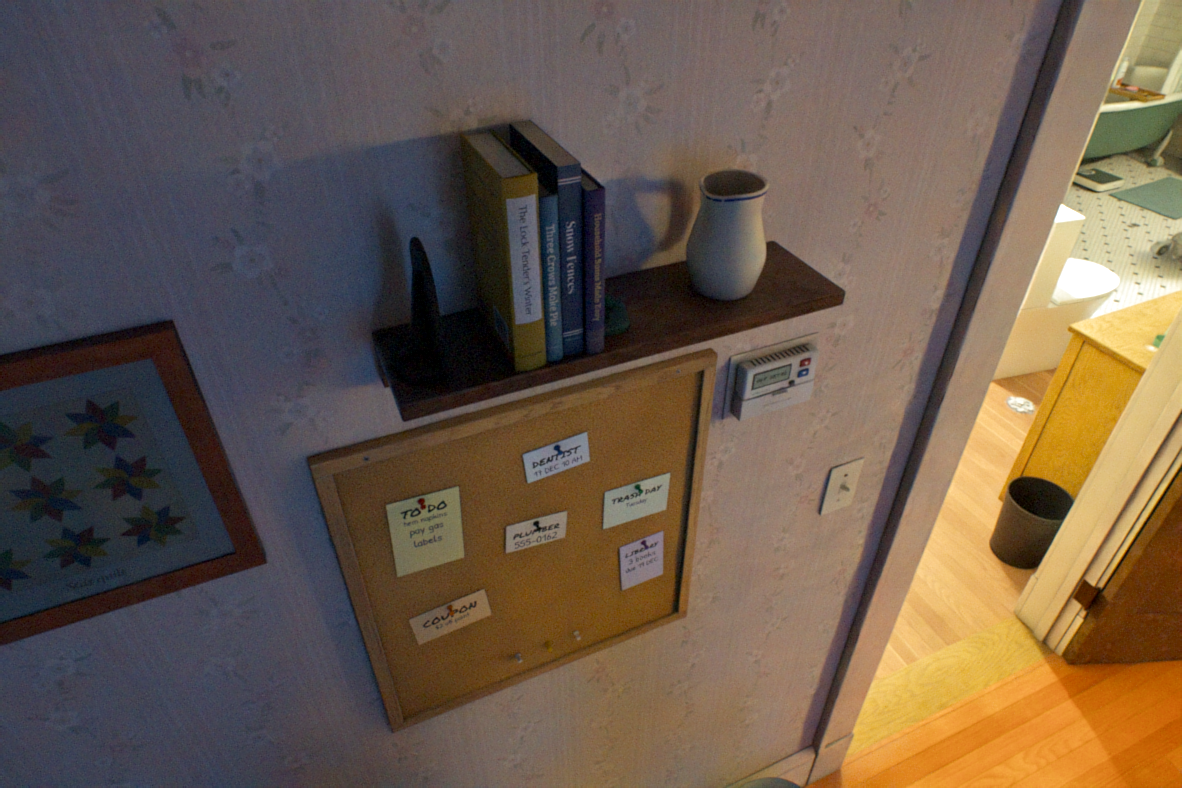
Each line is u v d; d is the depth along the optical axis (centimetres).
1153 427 191.8
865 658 174.7
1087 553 217.4
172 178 62.1
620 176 79.2
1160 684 229.7
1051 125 99.3
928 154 95.6
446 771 130.9
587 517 106.1
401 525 92.2
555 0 66.6
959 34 87.0
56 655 83.9
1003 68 92.7
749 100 80.4
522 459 94.6
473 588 104.6
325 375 78.1
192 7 56.3
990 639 242.2
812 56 80.6
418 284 67.7
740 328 79.0
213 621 90.5
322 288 72.7
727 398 105.5
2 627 77.2
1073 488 260.9
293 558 90.1
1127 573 207.6
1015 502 270.2
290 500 85.1
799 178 89.2
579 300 70.1
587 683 133.7
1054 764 210.7
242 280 69.1
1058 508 261.4
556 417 92.9
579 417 94.5
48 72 55.0
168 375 69.4
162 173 61.6
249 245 67.6
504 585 107.0
